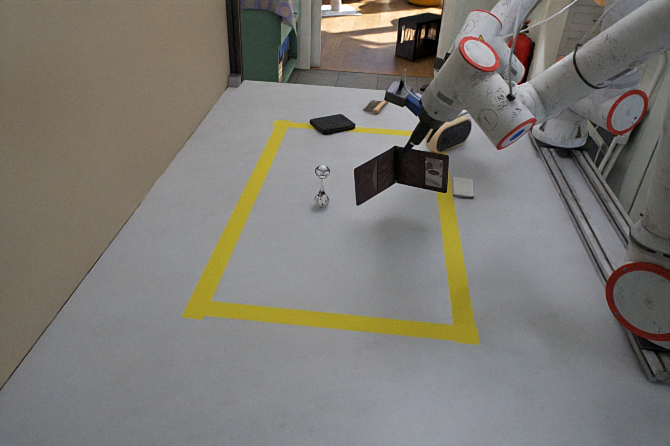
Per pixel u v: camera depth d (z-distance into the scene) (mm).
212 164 1424
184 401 806
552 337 949
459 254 1140
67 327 920
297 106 1780
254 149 1507
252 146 1522
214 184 1338
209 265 1074
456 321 972
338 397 824
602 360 909
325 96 1865
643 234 740
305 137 1585
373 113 1746
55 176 904
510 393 844
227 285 1027
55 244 922
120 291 1001
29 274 857
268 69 3489
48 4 845
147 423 773
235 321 949
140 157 1232
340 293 1022
